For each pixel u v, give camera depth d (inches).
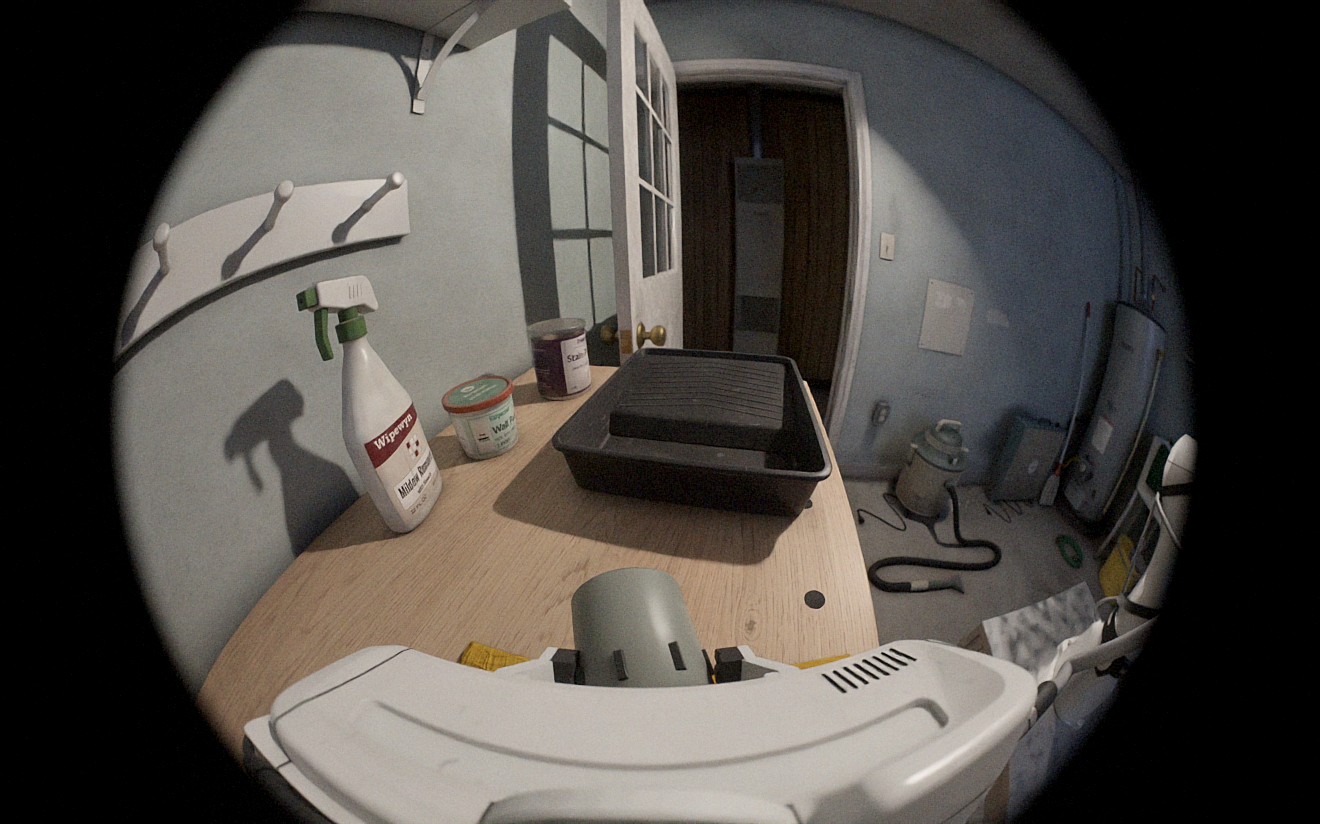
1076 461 35.38
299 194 6.38
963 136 26.29
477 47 11.87
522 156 22.12
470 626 8.01
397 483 10.47
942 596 34.71
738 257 89.04
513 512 12.82
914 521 50.36
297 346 9.11
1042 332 35.67
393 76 7.81
